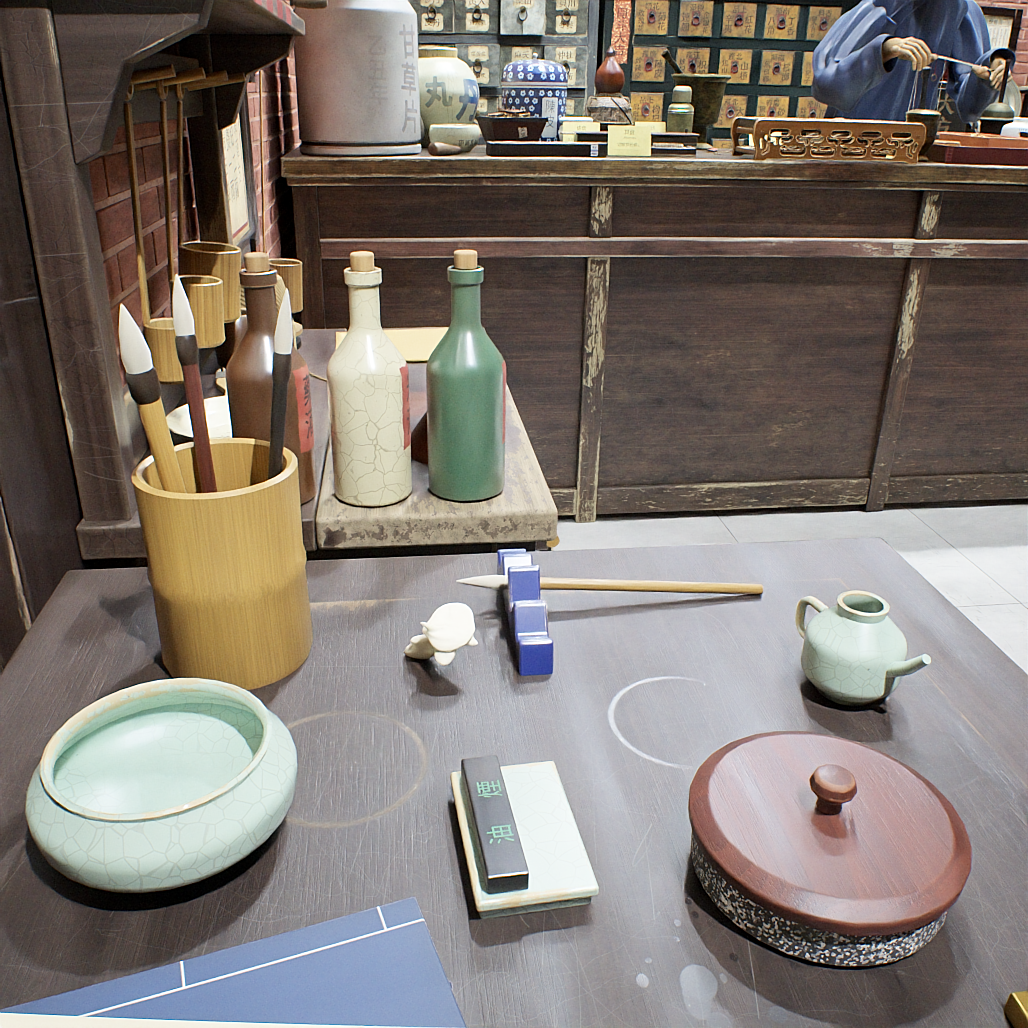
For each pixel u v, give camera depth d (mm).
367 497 810
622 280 2421
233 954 310
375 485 806
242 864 440
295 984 300
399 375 781
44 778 413
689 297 2460
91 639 618
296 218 2243
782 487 2712
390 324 2400
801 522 2708
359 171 2196
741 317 2499
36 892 421
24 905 414
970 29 2893
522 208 2315
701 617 654
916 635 635
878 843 405
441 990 299
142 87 883
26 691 563
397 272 2346
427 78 2450
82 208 687
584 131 2467
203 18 652
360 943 315
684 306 2469
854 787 414
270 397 765
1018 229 2482
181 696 495
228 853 409
